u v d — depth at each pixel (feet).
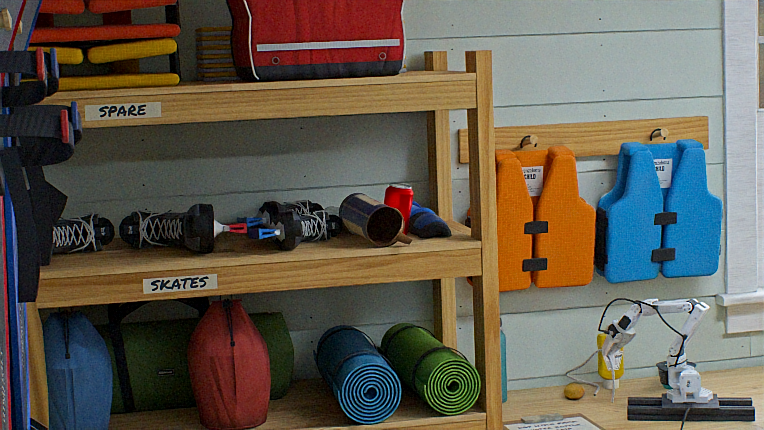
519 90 11.859
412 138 11.707
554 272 11.790
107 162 11.191
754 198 12.375
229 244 10.576
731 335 12.544
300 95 9.824
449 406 10.314
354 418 10.138
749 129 12.290
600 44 11.968
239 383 10.061
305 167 11.540
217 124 11.345
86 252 10.445
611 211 11.724
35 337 8.315
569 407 11.417
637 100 12.120
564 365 12.229
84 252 10.449
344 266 10.031
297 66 9.862
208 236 9.919
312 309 11.687
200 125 11.317
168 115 9.643
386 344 11.373
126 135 11.199
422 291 11.874
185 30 11.205
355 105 9.916
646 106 12.122
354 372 10.125
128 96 9.571
